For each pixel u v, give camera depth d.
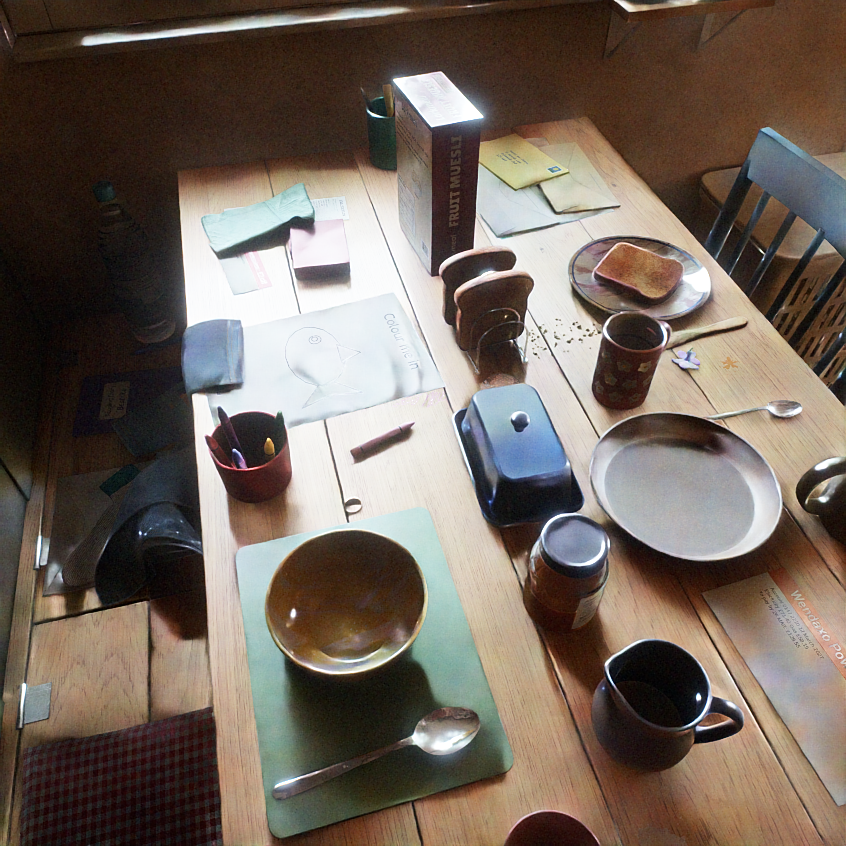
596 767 0.637
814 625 0.723
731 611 0.733
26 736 0.941
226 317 1.047
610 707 0.591
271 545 0.786
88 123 1.264
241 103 1.303
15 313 1.308
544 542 0.658
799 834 0.601
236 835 0.605
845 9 1.460
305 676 0.689
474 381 0.956
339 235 1.135
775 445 0.878
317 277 1.100
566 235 1.175
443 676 0.688
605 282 1.069
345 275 1.106
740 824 0.606
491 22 1.308
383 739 0.650
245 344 1.008
